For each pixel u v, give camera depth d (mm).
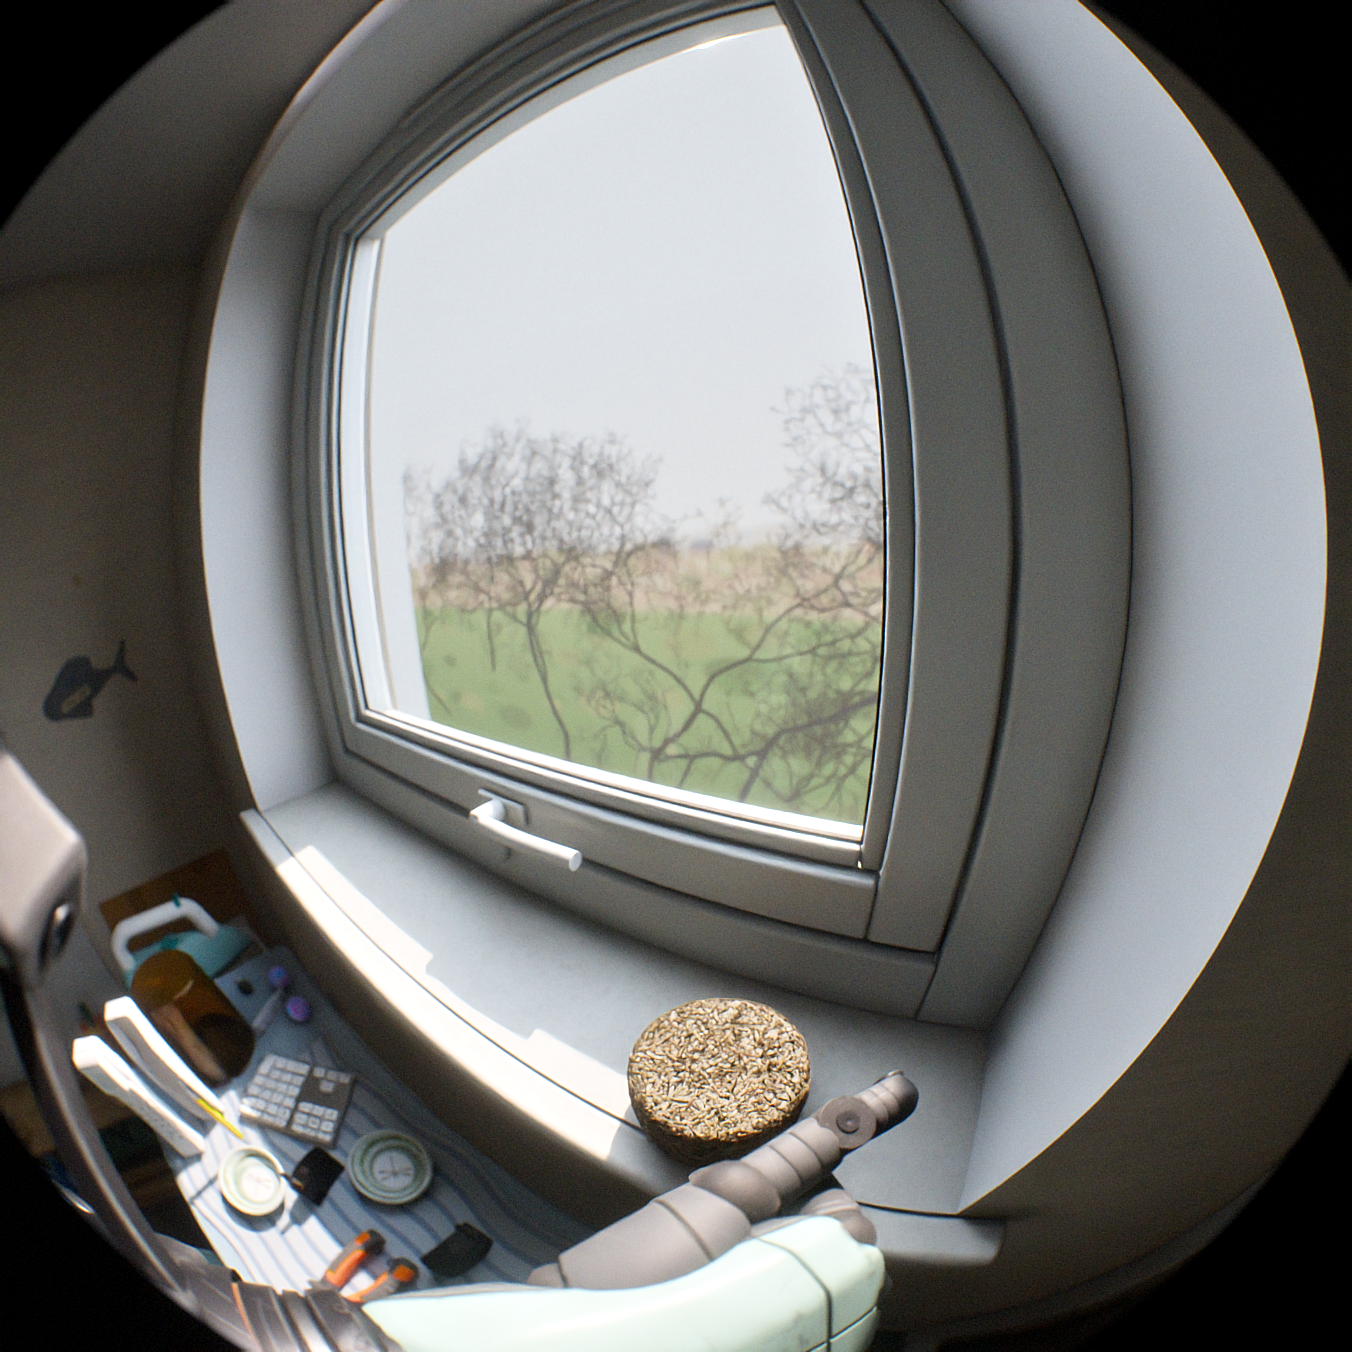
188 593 648
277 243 405
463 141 303
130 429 596
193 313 553
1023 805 209
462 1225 207
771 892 315
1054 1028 142
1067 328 139
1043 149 94
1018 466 182
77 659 568
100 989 461
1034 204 118
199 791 890
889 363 209
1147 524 136
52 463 408
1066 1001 142
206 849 893
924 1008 262
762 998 317
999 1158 116
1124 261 86
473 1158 305
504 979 340
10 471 286
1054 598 182
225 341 406
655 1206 62
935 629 225
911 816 253
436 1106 675
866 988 283
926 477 208
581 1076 254
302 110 203
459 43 185
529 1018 303
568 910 429
